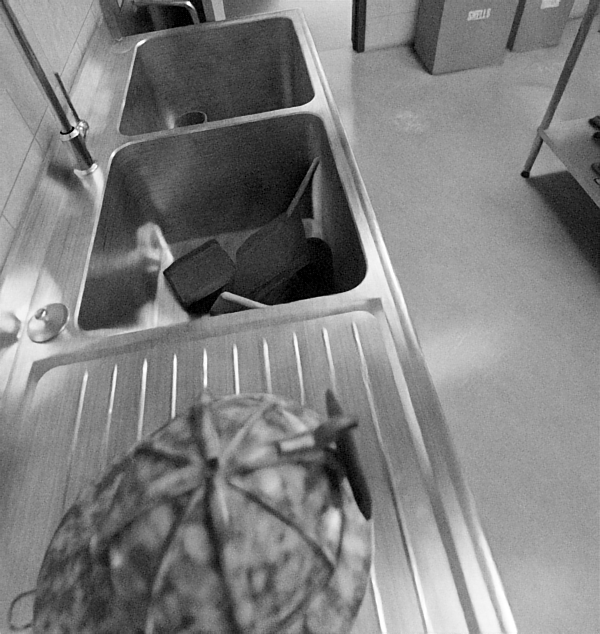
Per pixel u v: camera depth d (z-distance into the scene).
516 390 1.472
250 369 0.565
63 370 0.589
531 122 2.358
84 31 1.061
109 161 0.864
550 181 2.067
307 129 0.934
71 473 0.504
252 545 0.304
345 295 0.613
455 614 0.396
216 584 0.298
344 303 0.605
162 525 0.304
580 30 1.594
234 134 0.920
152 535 0.305
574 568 1.165
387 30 2.924
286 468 0.334
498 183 2.089
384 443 0.492
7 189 0.661
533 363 1.525
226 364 0.572
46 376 0.586
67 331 0.619
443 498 0.448
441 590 0.408
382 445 0.490
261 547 0.306
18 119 0.717
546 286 1.712
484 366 1.535
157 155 0.928
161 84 1.299
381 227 1.981
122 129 0.963
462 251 1.856
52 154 0.789
